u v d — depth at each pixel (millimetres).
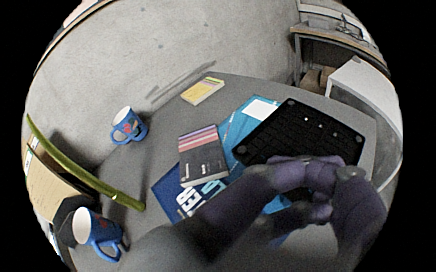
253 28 780
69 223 247
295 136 237
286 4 889
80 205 308
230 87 522
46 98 258
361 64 402
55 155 136
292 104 275
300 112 266
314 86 1301
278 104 391
